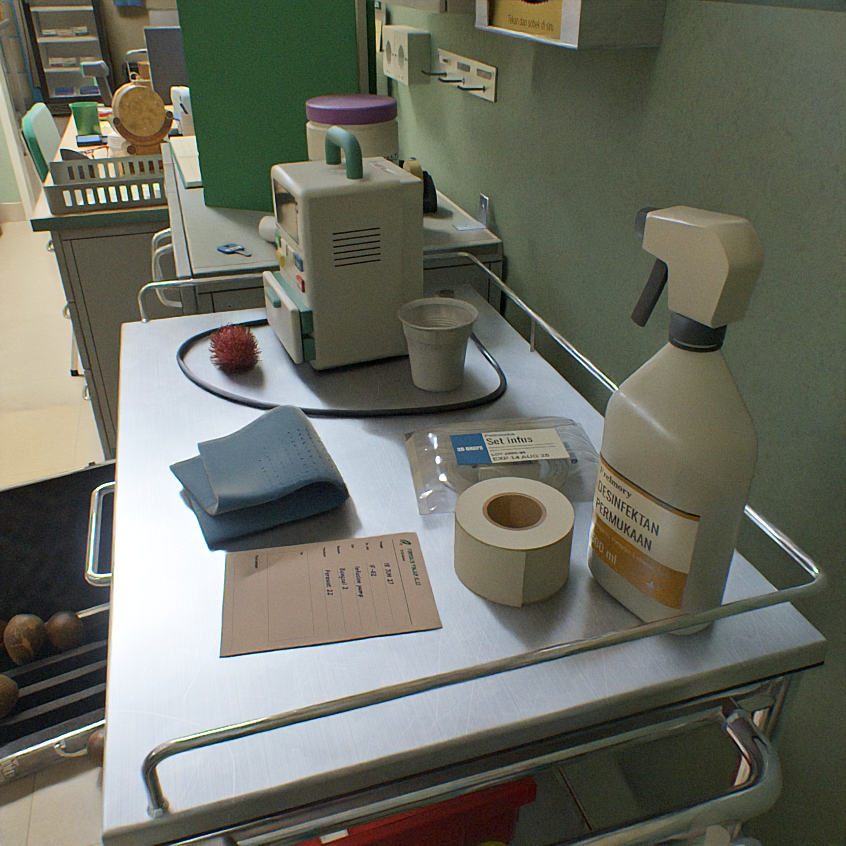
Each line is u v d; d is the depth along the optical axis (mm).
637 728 533
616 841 464
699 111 695
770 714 566
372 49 1159
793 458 648
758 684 565
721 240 423
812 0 559
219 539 616
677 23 706
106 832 417
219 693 494
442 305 850
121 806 429
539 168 1014
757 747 519
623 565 542
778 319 640
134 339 949
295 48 1127
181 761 453
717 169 684
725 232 424
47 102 7016
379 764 453
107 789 438
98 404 2038
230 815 435
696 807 482
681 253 447
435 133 1384
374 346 874
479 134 1190
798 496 649
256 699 490
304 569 592
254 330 970
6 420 2490
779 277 632
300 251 805
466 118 1232
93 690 1506
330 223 789
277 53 1140
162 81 3022
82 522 1667
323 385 846
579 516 648
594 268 916
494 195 1170
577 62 883
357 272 825
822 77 561
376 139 1014
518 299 926
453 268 1135
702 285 441
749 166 646
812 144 579
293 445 671
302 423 699
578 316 973
